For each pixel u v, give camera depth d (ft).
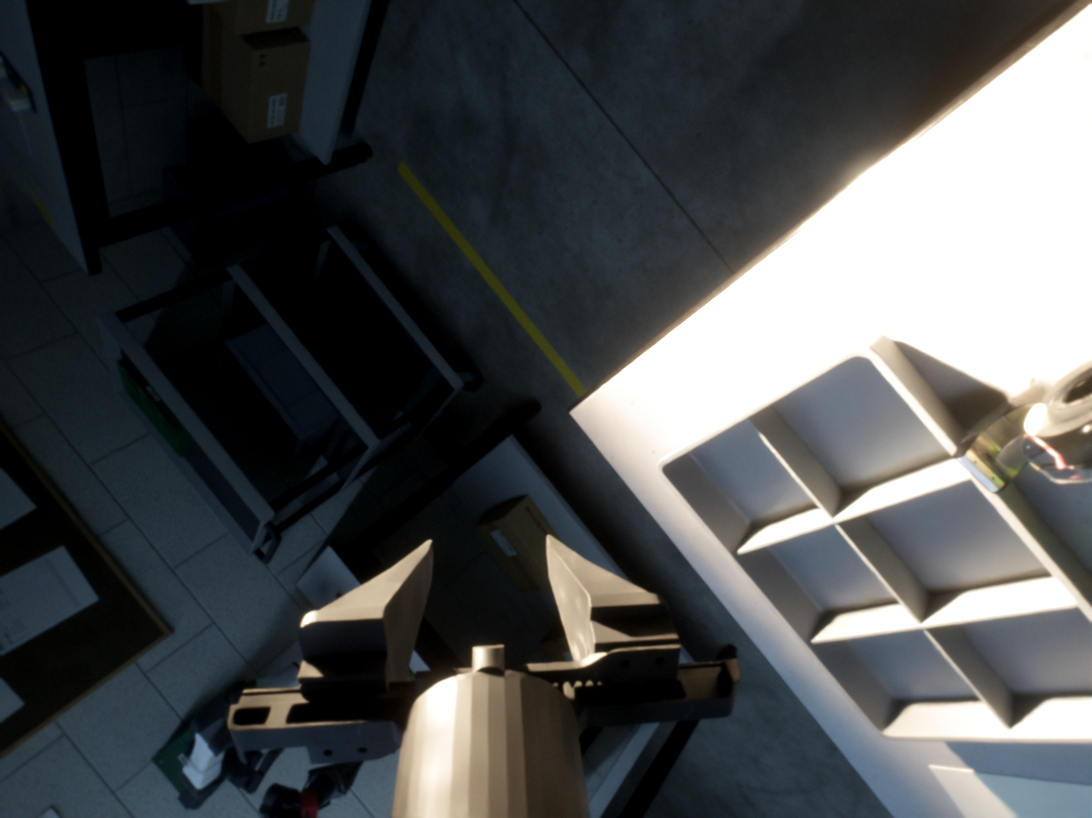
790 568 1.494
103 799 5.081
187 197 4.933
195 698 5.638
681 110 3.929
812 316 1.145
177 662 5.675
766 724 6.859
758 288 1.185
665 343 1.399
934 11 2.916
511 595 7.518
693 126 3.934
